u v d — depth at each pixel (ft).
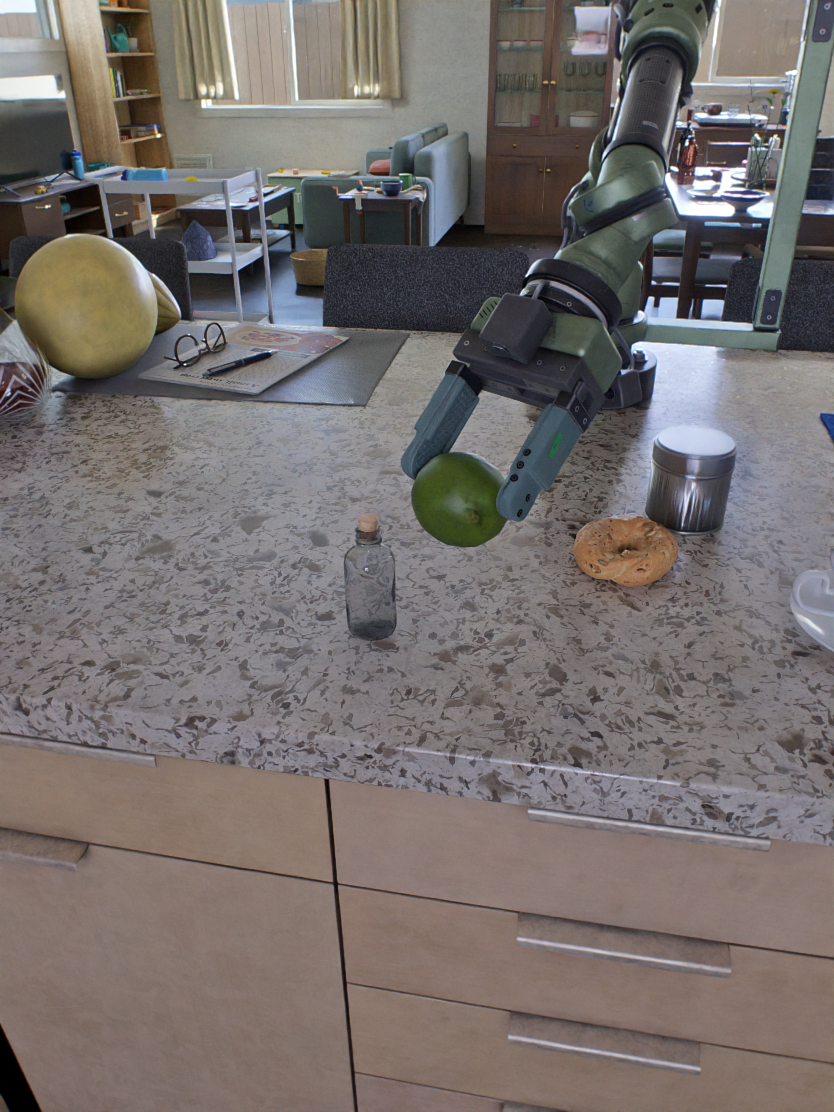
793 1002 2.199
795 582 2.140
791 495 2.933
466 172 22.435
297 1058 2.797
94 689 2.067
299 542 2.675
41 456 3.257
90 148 22.216
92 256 3.705
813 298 4.843
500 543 2.662
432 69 22.413
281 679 2.097
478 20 21.651
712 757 1.856
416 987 2.469
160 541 2.687
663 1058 2.327
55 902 2.602
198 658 2.171
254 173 12.860
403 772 1.928
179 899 2.469
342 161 23.997
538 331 1.768
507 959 2.325
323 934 2.423
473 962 2.359
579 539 2.516
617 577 2.426
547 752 1.875
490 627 2.279
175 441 3.369
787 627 2.268
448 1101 2.758
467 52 22.062
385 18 21.852
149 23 22.946
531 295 1.832
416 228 17.999
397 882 2.246
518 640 2.228
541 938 2.158
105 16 22.562
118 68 23.437
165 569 2.542
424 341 4.483
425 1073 2.697
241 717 1.979
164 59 23.492
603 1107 2.609
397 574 2.510
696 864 2.012
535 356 1.789
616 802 1.854
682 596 2.400
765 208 11.420
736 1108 2.485
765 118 20.251
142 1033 2.909
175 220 25.249
